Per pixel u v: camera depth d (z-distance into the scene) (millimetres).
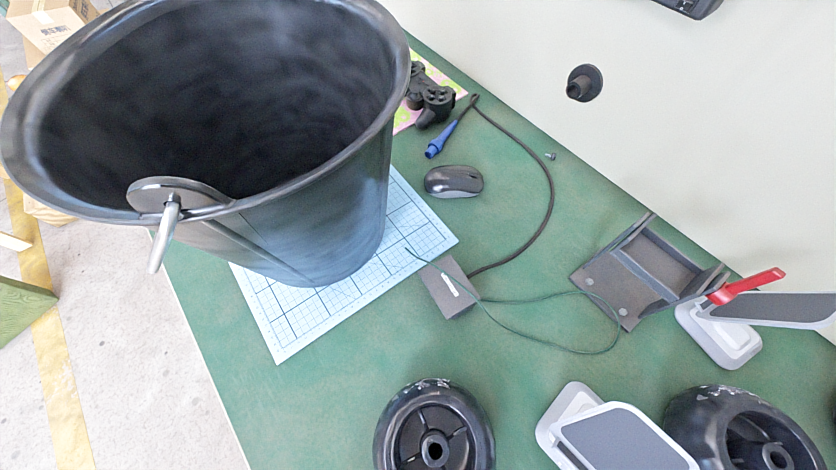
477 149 564
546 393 375
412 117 599
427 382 324
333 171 218
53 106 247
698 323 402
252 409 367
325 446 349
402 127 586
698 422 304
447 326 413
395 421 296
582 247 470
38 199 184
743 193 388
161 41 317
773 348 401
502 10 511
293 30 353
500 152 561
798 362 393
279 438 353
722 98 353
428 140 575
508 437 354
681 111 391
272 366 389
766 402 308
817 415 365
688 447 302
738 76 333
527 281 444
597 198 513
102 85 285
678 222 475
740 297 386
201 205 176
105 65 286
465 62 646
